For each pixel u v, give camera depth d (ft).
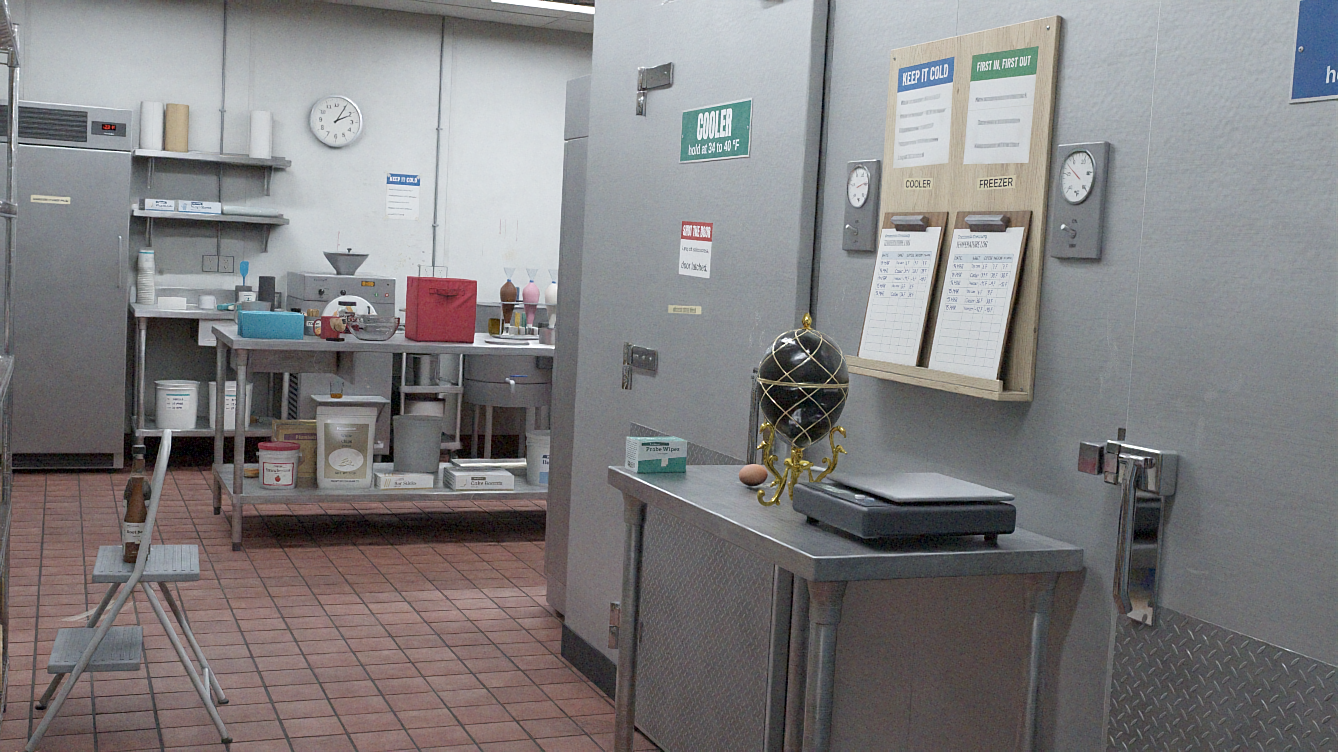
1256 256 6.563
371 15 29.145
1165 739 7.029
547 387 29.493
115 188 25.324
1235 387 6.664
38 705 13.182
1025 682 7.868
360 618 16.934
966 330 8.625
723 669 11.680
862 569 7.254
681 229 12.665
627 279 14.262
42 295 25.033
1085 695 7.816
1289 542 6.355
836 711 10.294
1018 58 8.408
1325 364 6.193
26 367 25.042
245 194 28.530
